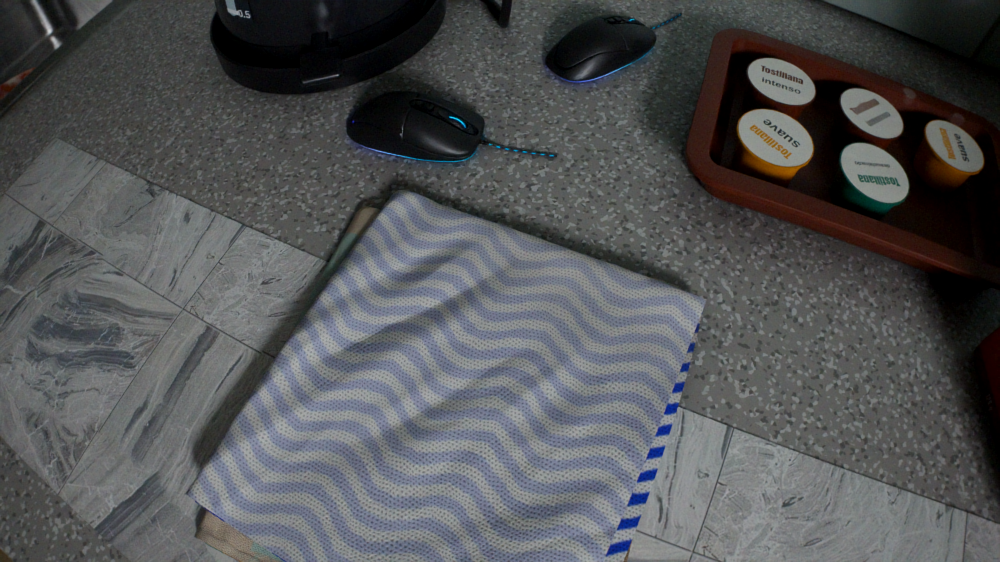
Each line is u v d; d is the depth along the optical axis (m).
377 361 0.262
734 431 0.246
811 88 0.325
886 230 0.267
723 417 0.251
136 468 0.243
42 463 0.242
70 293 0.298
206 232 0.317
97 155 0.361
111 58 0.427
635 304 0.274
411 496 0.229
